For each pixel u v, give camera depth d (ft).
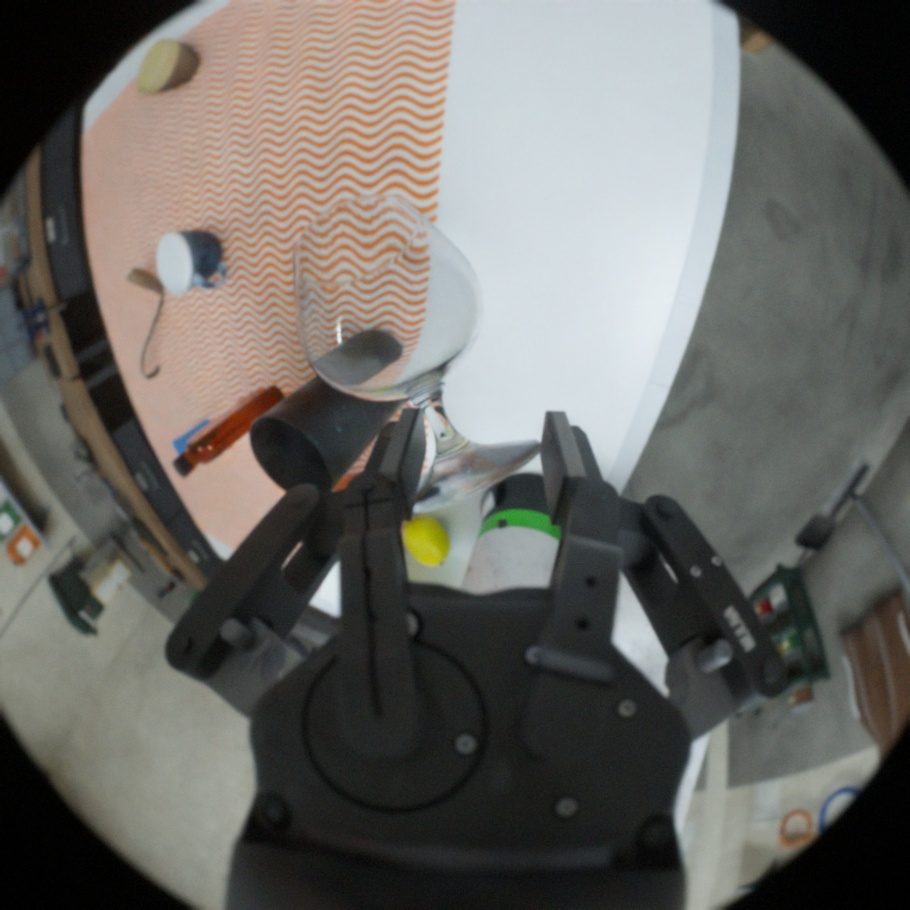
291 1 0.370
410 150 0.840
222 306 1.440
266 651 0.189
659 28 0.319
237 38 0.473
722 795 2.767
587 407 1.259
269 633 0.201
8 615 1.692
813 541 3.791
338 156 0.887
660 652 0.787
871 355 1.990
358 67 0.635
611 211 0.814
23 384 2.183
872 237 1.241
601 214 0.831
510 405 1.359
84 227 2.353
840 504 2.982
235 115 0.771
